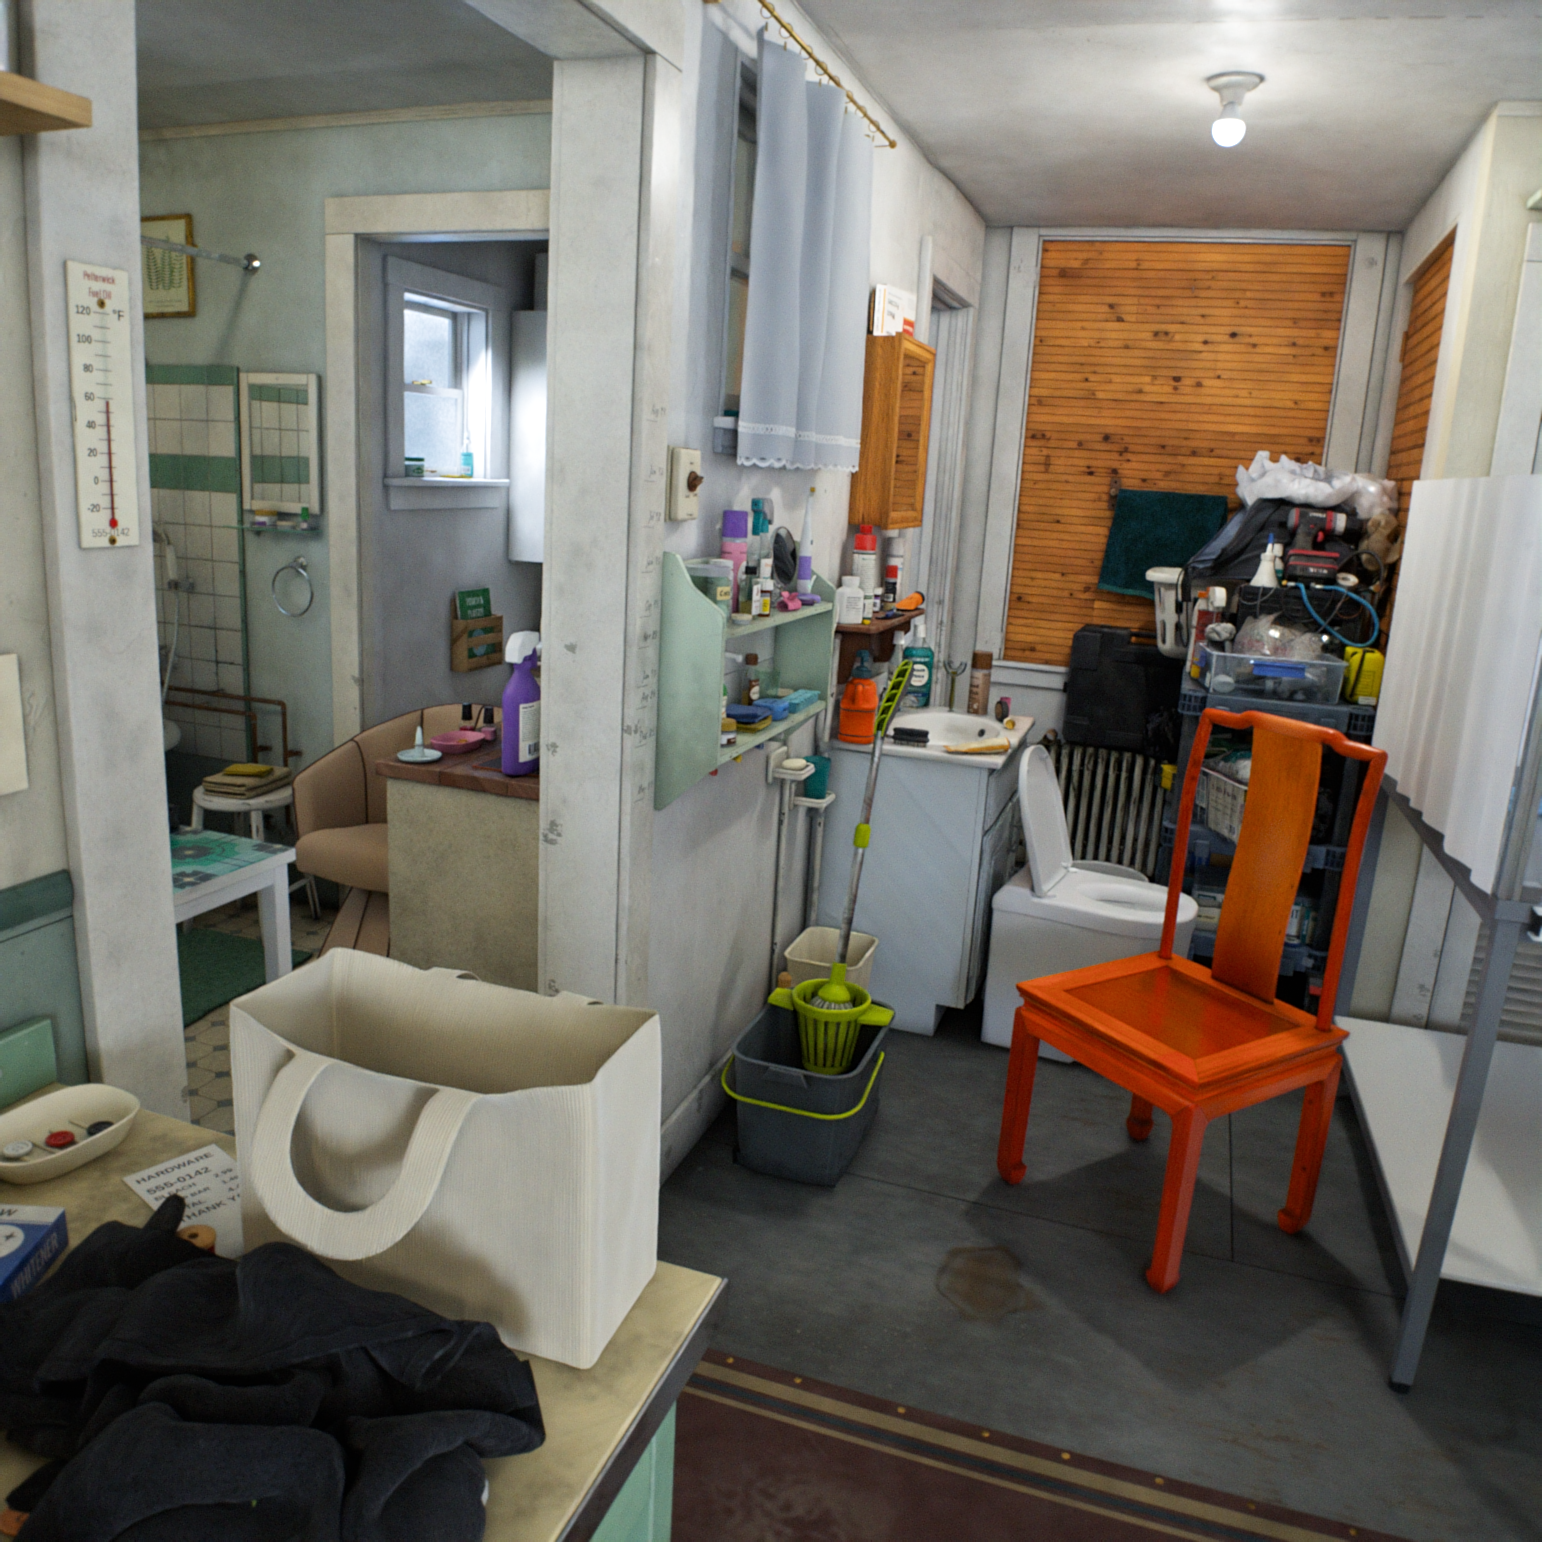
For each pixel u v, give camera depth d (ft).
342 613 12.055
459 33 8.708
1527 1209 7.128
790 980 9.700
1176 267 13.906
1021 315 14.524
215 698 12.867
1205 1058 7.284
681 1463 5.898
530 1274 2.460
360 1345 2.088
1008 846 11.647
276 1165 2.309
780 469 8.784
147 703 3.571
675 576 6.936
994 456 14.974
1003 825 11.027
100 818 3.460
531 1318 2.481
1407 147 9.939
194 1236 2.595
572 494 6.648
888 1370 6.643
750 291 7.192
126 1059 3.661
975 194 12.867
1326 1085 7.774
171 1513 1.772
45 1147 3.062
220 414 12.105
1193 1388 6.602
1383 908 10.071
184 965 11.198
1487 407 9.070
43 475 3.179
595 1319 2.447
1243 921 8.261
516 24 5.652
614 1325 2.561
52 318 3.087
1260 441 13.998
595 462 6.564
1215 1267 7.689
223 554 12.446
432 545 13.167
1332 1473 6.021
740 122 8.083
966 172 11.966
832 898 10.819
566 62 6.158
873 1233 7.882
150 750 3.606
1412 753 7.919
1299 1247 7.935
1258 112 9.387
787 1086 8.224
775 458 7.631
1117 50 8.291
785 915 10.382
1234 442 14.094
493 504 14.108
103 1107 3.256
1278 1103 9.873
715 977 8.899
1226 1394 6.564
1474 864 6.163
